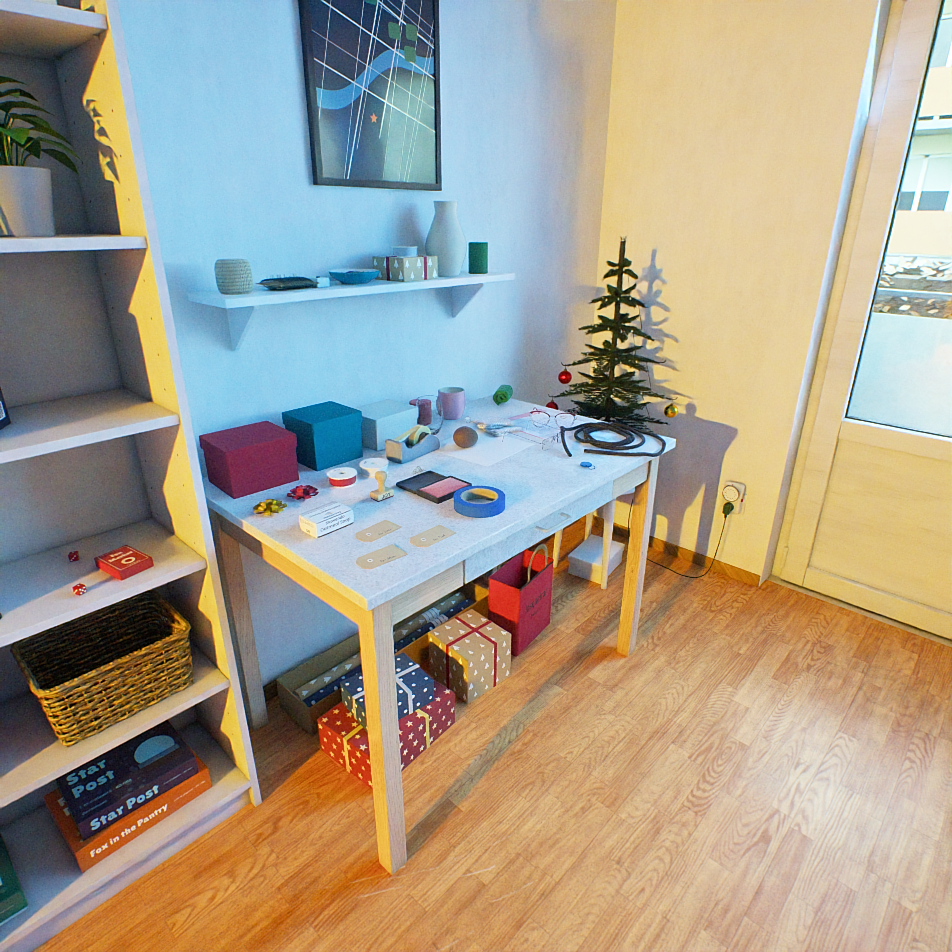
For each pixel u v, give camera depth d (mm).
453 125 1771
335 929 1226
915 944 1202
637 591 1916
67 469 1243
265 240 1454
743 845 1398
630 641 1984
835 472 2210
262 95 1361
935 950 1191
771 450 2221
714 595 2340
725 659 1998
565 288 2371
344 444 1550
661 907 1270
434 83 1666
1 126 963
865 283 1965
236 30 1287
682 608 2260
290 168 1452
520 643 2003
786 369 2110
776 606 2274
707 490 2437
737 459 2317
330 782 1551
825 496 2256
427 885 1311
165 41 1198
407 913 1257
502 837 1415
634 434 1789
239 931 1220
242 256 1424
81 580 1147
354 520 1268
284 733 1698
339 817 1460
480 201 1927
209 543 1212
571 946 1200
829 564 2313
